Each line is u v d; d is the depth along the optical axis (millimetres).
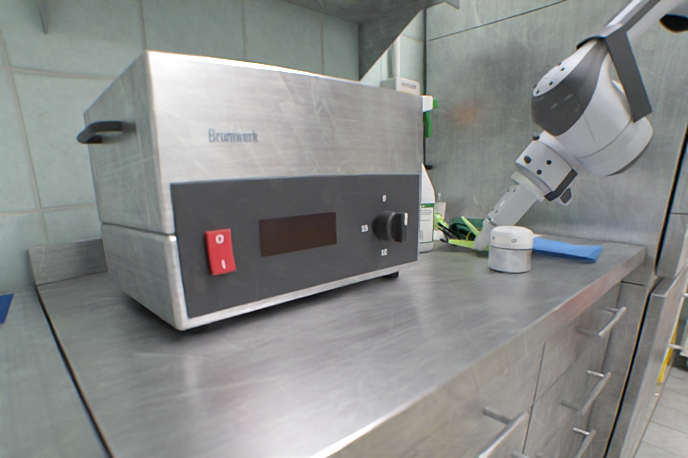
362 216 439
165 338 352
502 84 914
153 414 235
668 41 669
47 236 585
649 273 782
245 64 309
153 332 368
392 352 311
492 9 878
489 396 418
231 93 308
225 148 317
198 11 644
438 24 990
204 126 301
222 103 305
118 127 326
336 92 376
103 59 571
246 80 313
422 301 432
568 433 793
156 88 269
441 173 1117
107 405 245
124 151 338
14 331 383
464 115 1013
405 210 486
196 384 270
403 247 500
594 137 479
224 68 298
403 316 388
